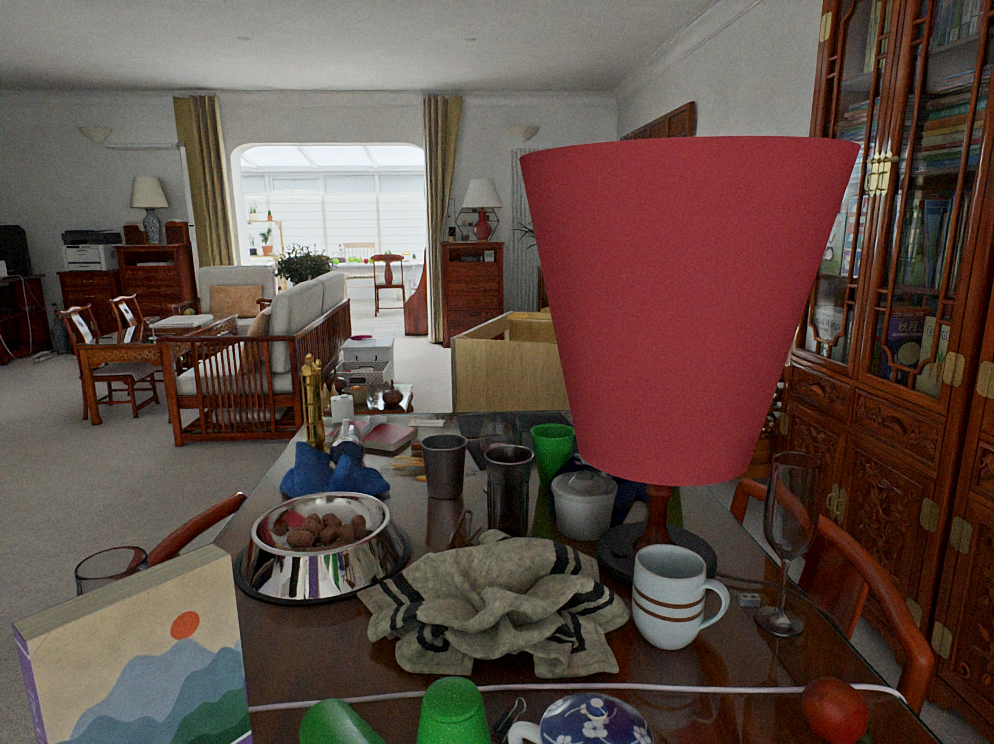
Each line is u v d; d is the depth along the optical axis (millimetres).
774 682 684
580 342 757
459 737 496
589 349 748
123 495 3107
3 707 1750
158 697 448
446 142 6511
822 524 1048
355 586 847
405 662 695
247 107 6396
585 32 4391
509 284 6952
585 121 6596
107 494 3120
